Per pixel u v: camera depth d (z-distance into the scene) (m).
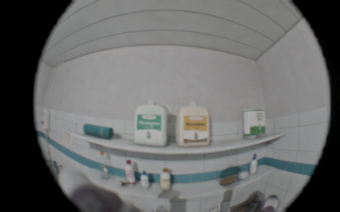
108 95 0.751
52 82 0.653
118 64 0.818
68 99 0.674
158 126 0.552
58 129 0.564
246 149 0.770
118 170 0.622
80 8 0.247
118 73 0.801
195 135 0.572
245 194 0.660
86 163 0.572
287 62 0.549
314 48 0.208
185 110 0.595
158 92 0.804
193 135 0.570
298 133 0.429
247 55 0.948
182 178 0.671
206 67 0.898
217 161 0.727
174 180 0.661
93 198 0.074
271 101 0.805
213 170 0.707
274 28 0.475
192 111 0.600
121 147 0.446
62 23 0.241
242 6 0.408
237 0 0.374
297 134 0.437
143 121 0.554
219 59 0.938
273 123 0.748
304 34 0.255
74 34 0.446
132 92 0.781
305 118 0.378
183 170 0.688
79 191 0.058
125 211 0.128
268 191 0.519
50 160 0.365
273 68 0.745
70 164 0.511
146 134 0.540
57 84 0.669
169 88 0.820
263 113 0.677
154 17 0.575
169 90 0.816
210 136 0.765
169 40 0.840
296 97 0.490
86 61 0.788
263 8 0.349
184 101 0.811
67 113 0.635
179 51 0.906
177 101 0.805
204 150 0.490
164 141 0.546
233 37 0.737
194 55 0.913
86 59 0.792
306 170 0.223
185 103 0.808
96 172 0.525
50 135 0.502
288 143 0.516
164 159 0.693
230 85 0.889
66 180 0.057
